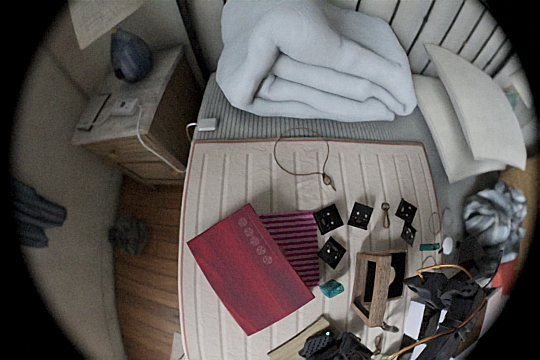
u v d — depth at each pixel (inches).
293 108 16.81
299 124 18.41
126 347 20.60
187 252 13.57
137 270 30.45
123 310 25.56
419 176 16.05
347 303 11.92
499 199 9.92
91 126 14.88
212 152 17.07
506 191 11.71
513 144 7.93
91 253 23.82
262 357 10.00
